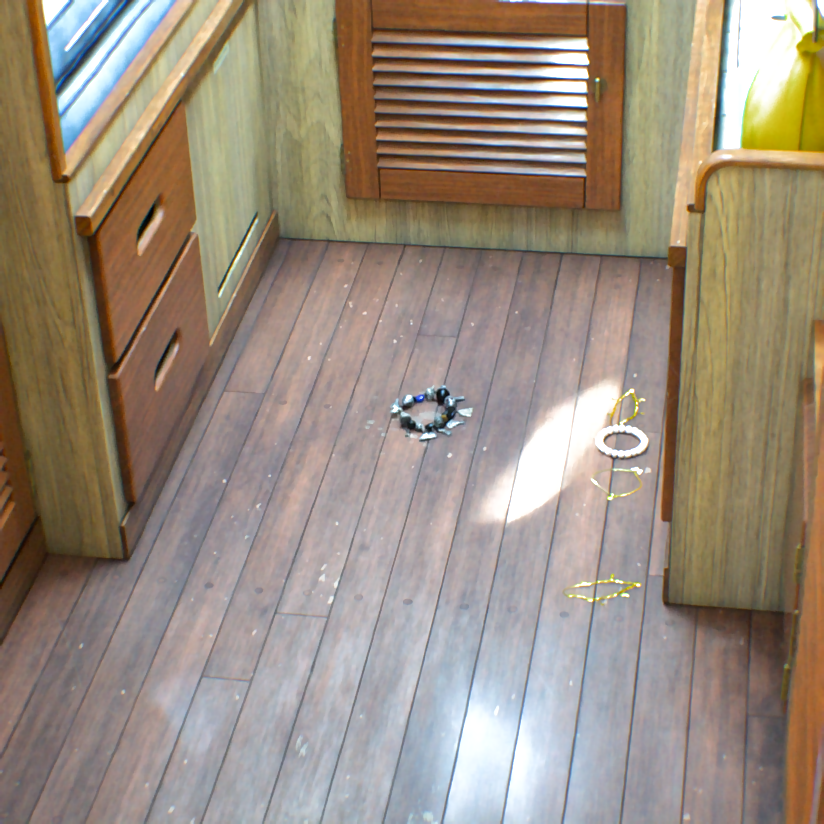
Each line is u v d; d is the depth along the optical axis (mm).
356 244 3411
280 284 3299
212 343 3028
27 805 2264
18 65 2254
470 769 2292
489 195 3298
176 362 2798
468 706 2386
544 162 3257
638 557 2627
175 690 2429
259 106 3256
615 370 3031
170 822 2234
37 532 2628
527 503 2741
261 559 2652
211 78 2945
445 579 2602
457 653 2472
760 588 2498
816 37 2107
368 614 2544
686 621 2509
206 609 2564
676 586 2520
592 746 2318
